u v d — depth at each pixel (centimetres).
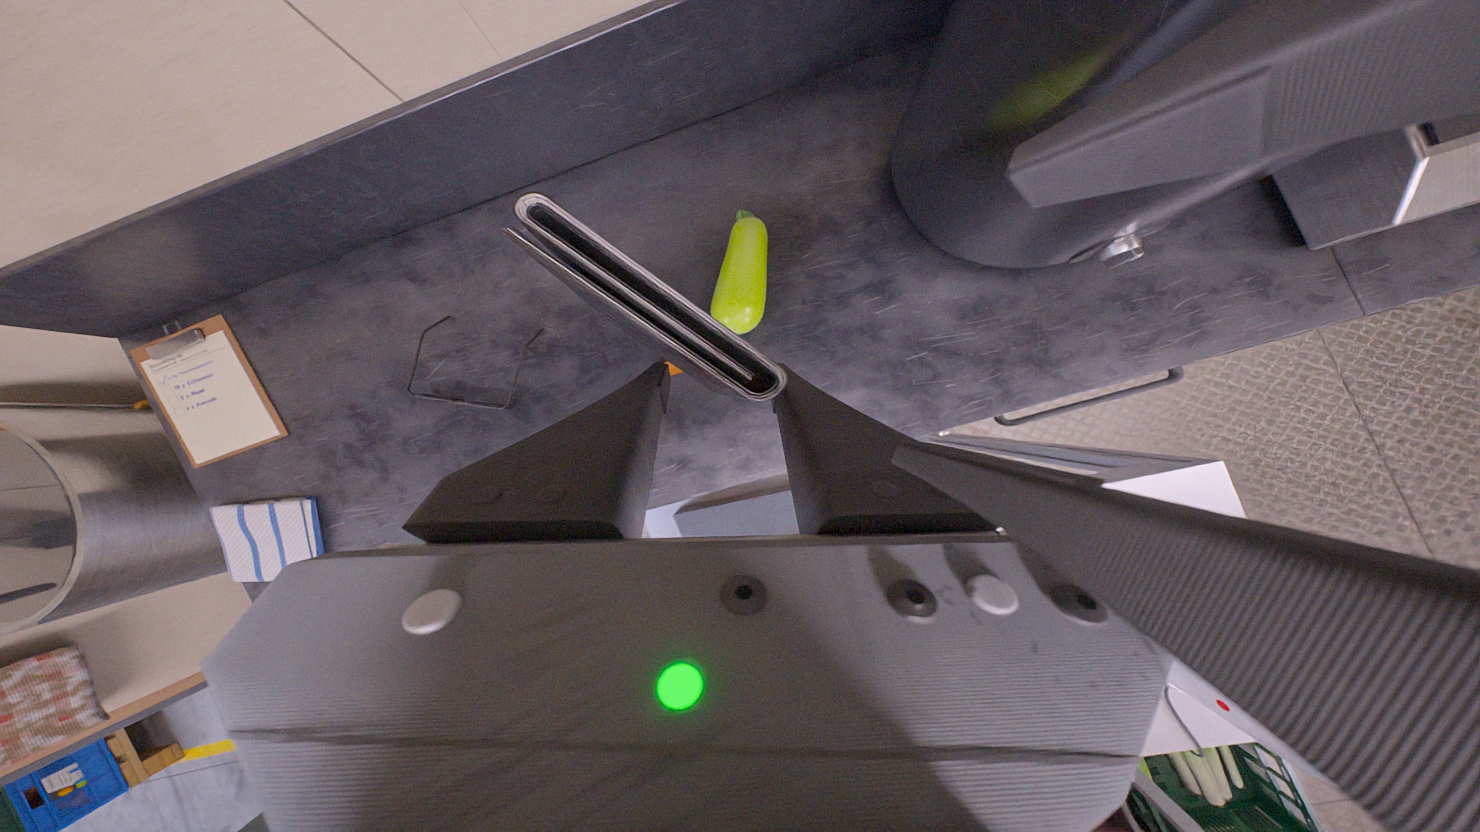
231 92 30.7
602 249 8.2
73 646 64.2
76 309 46.1
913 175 37.1
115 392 69.7
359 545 51.4
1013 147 27.0
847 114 43.4
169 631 77.6
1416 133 30.6
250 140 34.6
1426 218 38.9
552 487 6.3
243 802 167.5
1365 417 122.5
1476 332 118.7
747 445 46.1
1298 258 40.1
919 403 44.1
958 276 43.1
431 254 48.6
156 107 30.3
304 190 39.2
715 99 42.4
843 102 43.4
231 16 26.5
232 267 46.5
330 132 35.2
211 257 44.1
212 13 26.1
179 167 35.1
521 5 30.4
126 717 69.3
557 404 48.0
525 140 40.7
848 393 44.8
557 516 5.9
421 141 37.5
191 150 34.0
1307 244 38.5
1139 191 26.6
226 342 51.3
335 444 51.0
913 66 42.5
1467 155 30.7
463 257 48.2
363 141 35.9
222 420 51.9
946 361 43.7
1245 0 15.9
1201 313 41.1
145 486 53.2
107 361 60.1
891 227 43.5
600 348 47.2
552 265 8.0
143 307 48.8
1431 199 32.2
